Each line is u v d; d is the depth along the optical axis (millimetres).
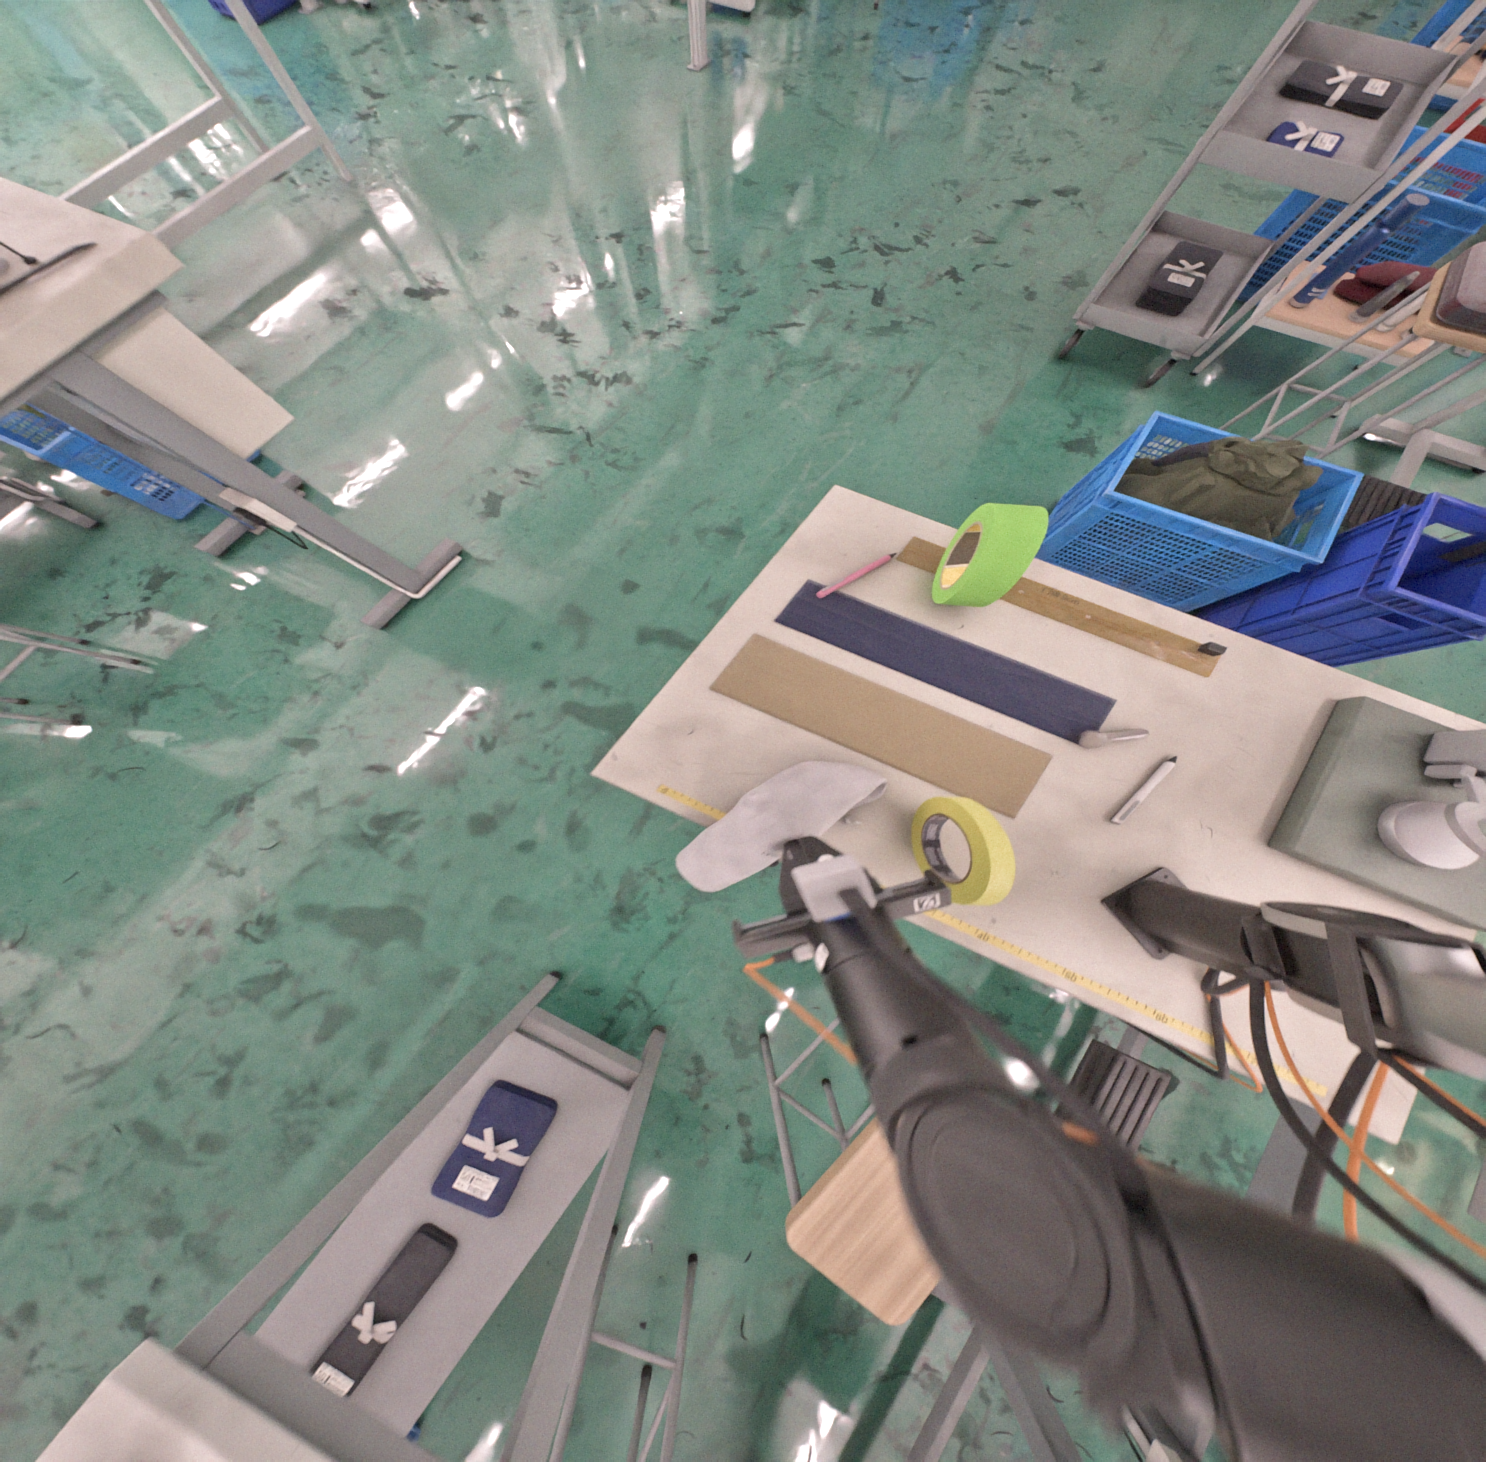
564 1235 946
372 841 1131
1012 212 1625
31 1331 913
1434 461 1374
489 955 1070
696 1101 1000
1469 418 1410
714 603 1277
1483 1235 938
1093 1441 868
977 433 1405
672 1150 979
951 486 1362
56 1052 1027
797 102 1768
